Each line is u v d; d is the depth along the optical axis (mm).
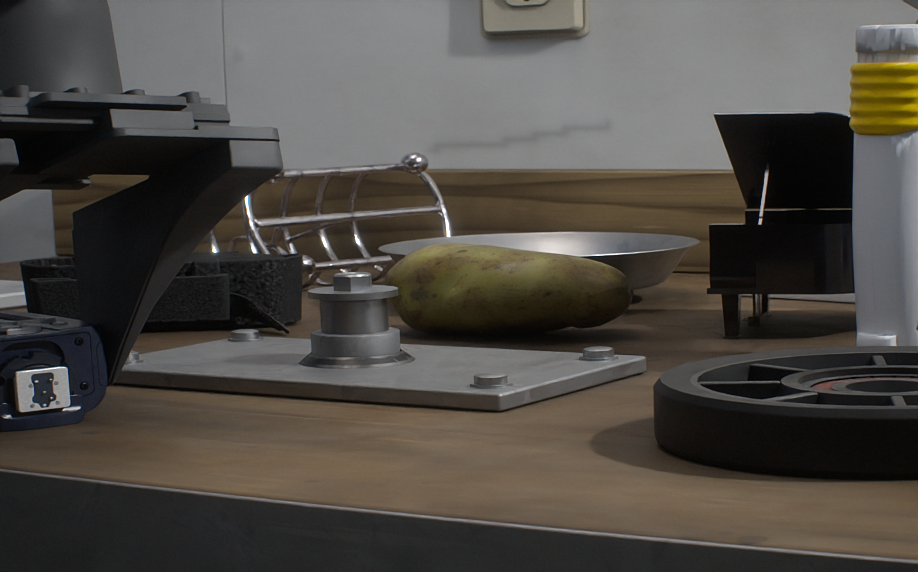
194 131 647
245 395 740
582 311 861
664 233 1156
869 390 630
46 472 599
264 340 846
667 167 1174
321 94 1287
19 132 657
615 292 861
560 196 1186
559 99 1203
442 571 528
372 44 1262
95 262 713
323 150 1292
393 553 535
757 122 866
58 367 678
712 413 579
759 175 910
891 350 674
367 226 1256
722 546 486
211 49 1325
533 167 1218
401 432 655
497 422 670
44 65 649
